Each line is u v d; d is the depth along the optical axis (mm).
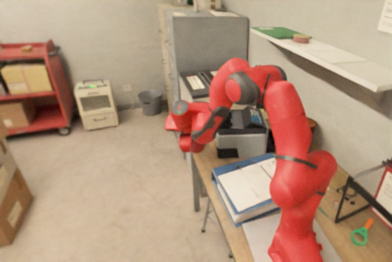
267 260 835
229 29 2063
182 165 2324
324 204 1095
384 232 989
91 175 2100
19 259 1436
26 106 2401
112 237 1629
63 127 2516
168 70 2495
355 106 1211
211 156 1322
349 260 872
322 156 759
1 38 2316
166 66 2609
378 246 930
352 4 1135
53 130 2615
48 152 2303
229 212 1010
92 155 2326
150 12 2831
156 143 2586
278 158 697
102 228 1679
